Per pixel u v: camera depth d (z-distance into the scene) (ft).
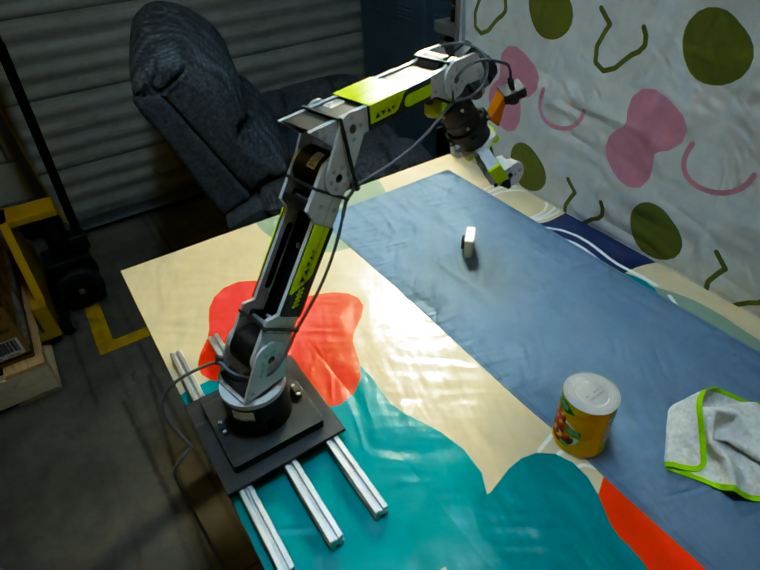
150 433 5.823
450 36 6.897
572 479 2.506
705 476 2.481
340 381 3.013
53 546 4.911
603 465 2.552
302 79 9.808
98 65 7.954
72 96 7.965
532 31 3.859
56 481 5.419
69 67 7.769
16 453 5.692
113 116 8.384
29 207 6.712
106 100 8.217
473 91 2.787
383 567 2.235
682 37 3.023
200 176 5.484
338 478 2.555
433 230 4.131
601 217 3.979
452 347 3.182
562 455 2.604
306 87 7.673
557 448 2.635
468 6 4.282
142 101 4.898
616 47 3.373
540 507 2.408
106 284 7.864
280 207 5.666
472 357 3.111
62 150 8.241
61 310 7.151
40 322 6.598
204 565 4.730
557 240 3.969
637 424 2.720
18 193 8.411
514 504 2.423
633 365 3.019
